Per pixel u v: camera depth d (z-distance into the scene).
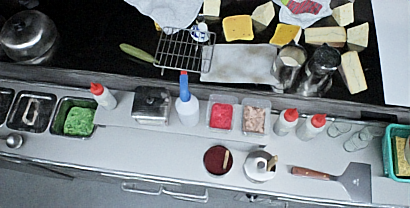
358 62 1.097
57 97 1.089
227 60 1.098
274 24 1.211
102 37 1.198
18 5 1.280
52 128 1.039
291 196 0.937
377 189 0.939
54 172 1.499
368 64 1.129
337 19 1.202
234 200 1.635
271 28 1.203
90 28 1.217
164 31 1.167
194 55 1.158
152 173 0.973
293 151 0.995
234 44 1.126
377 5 1.243
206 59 1.071
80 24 1.226
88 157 0.998
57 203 1.755
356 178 0.954
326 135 1.015
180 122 0.973
